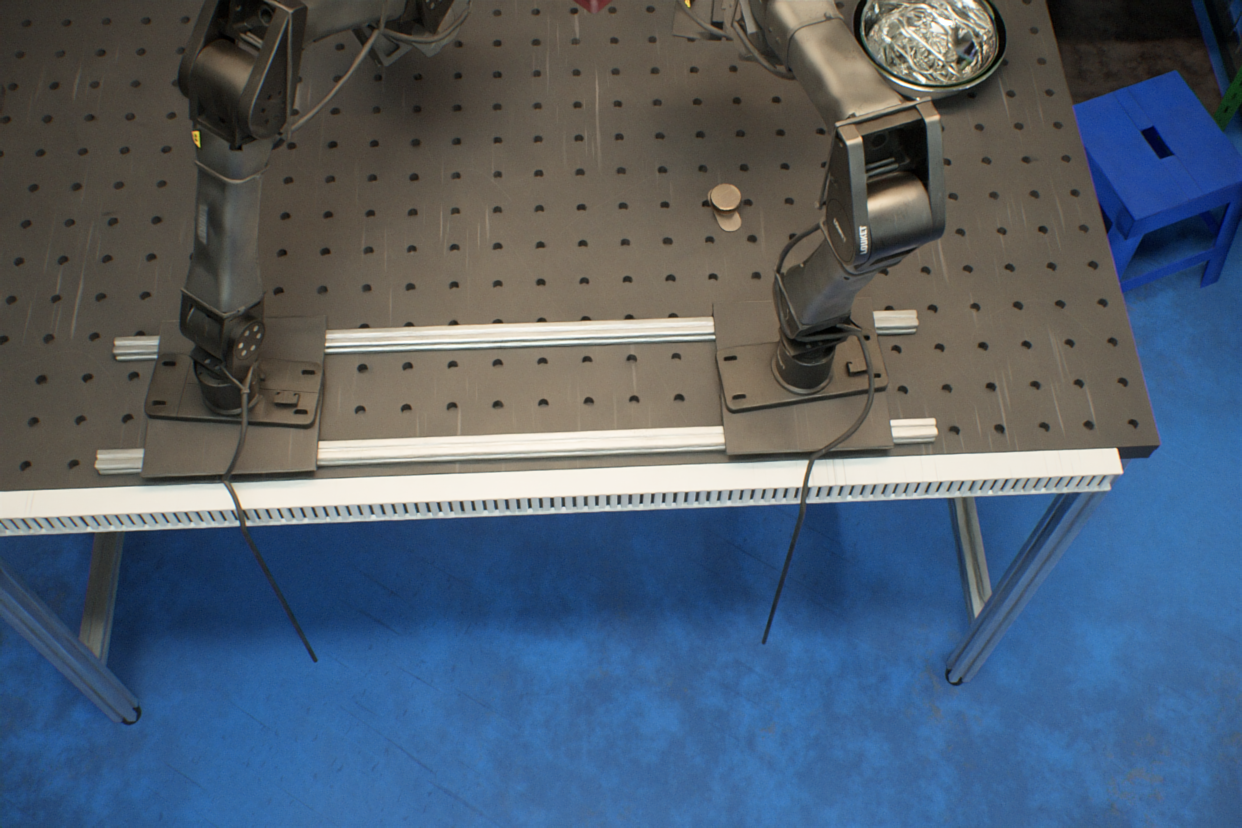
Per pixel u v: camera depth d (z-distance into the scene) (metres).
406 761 2.186
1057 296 1.597
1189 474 2.469
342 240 1.609
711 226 1.633
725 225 1.631
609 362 1.539
